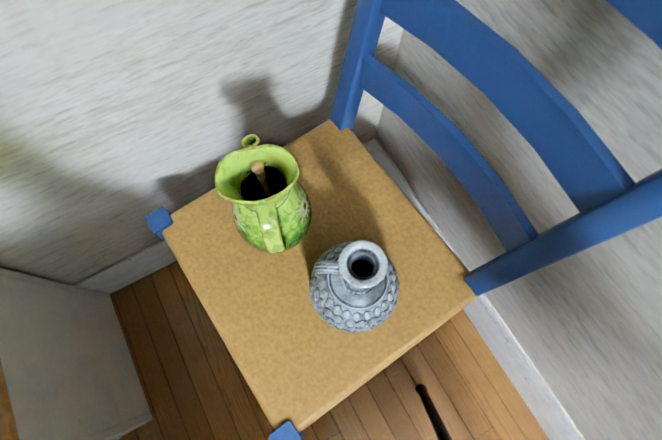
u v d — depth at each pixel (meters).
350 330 0.482
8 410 0.523
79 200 0.632
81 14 0.383
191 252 0.579
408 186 0.940
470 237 0.790
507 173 0.590
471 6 0.500
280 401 0.507
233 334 0.537
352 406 0.914
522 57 0.351
